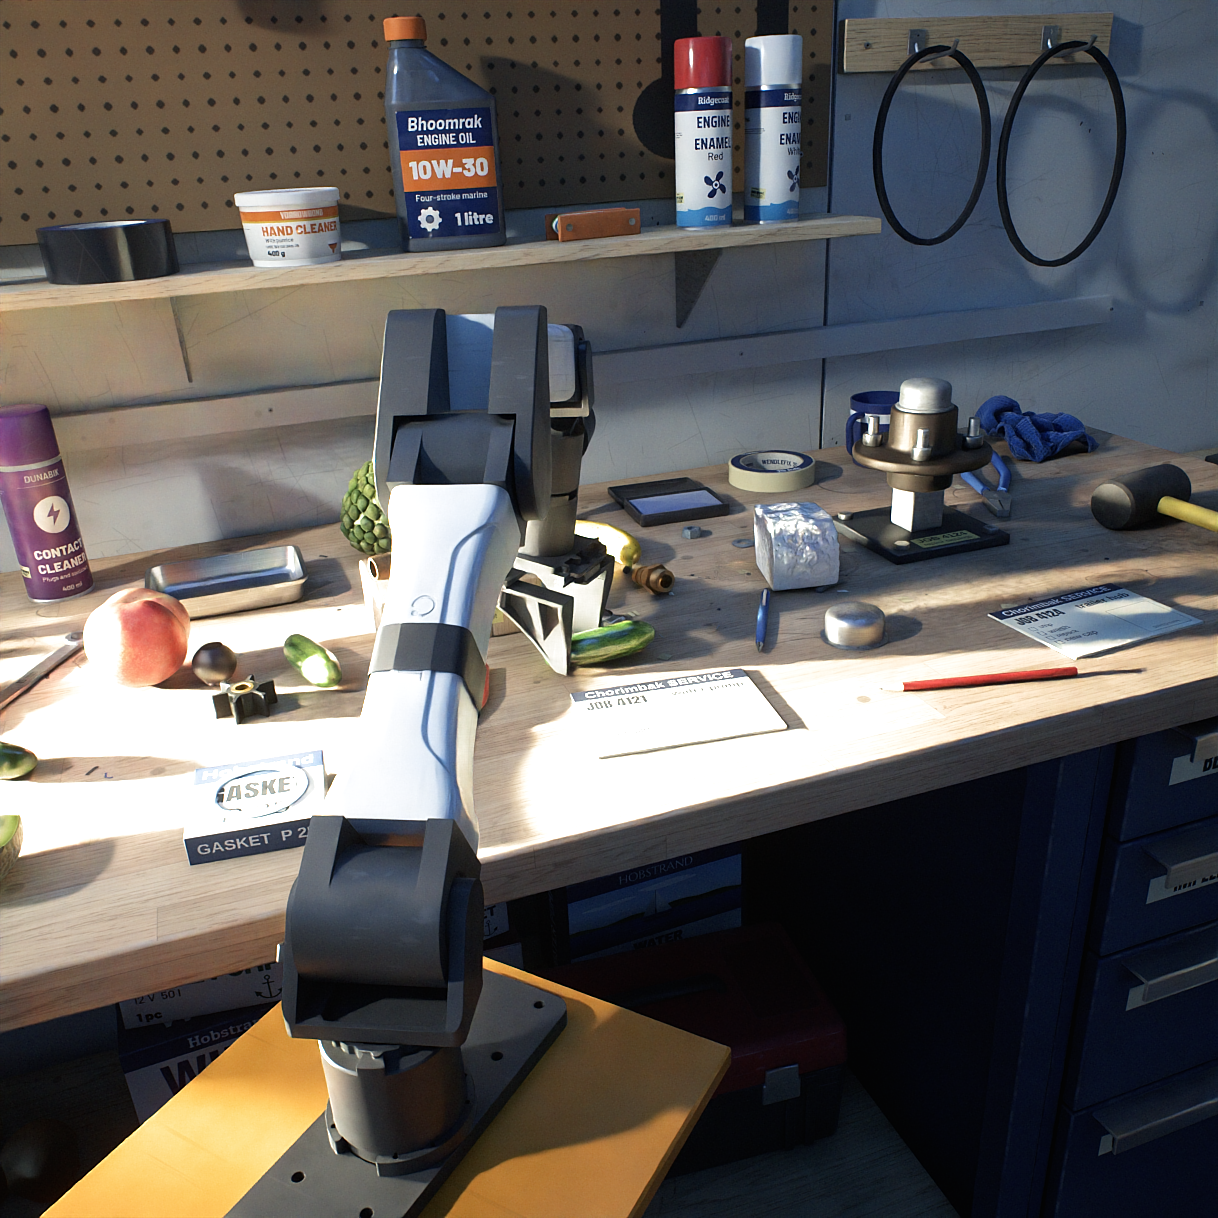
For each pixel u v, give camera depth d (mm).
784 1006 1283
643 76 1279
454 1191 499
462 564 571
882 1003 1404
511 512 609
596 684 932
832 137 1412
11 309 1038
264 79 1150
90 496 1266
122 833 760
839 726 849
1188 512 1166
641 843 754
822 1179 1276
